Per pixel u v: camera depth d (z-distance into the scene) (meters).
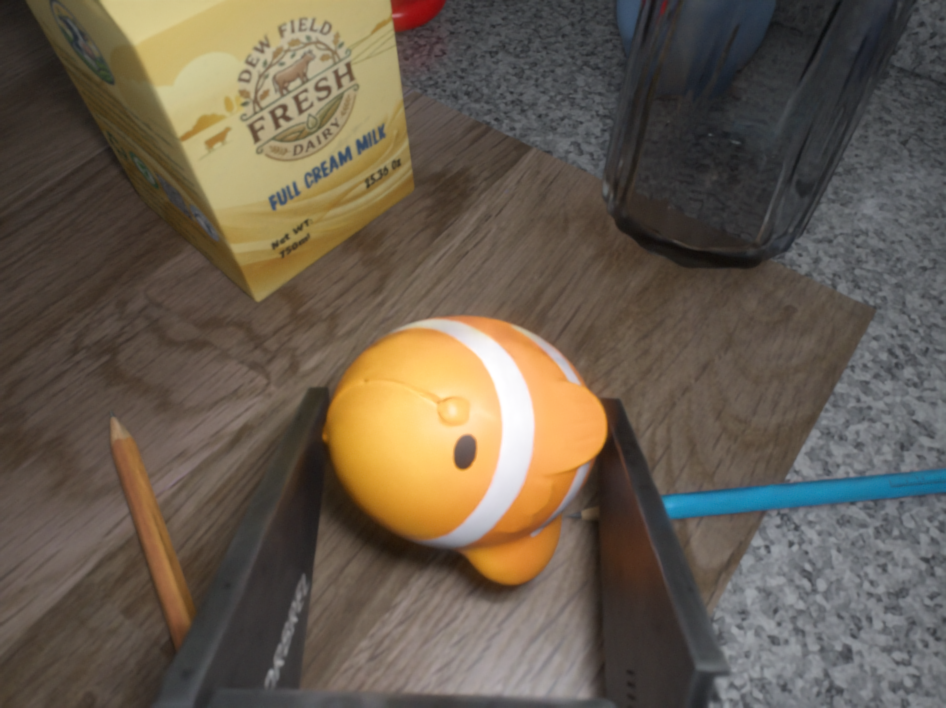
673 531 0.111
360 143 0.239
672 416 0.220
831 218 0.268
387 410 0.125
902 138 0.293
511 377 0.128
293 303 0.249
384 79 0.230
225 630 0.089
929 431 0.216
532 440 0.127
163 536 0.196
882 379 0.227
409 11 0.334
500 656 0.182
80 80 0.223
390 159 0.256
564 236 0.264
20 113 0.313
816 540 0.198
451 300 0.248
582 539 0.199
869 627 0.185
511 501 0.129
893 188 0.276
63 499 0.209
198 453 0.216
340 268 0.258
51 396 0.229
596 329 0.240
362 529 0.202
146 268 0.259
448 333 0.134
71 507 0.207
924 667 0.179
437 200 0.277
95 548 0.200
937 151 0.288
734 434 0.216
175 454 0.216
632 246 0.261
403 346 0.133
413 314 0.245
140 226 0.272
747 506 0.197
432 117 0.306
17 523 0.205
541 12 0.351
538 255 0.259
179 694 0.079
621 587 0.126
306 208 0.238
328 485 0.209
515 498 0.129
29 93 0.321
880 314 0.242
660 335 0.238
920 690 0.176
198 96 0.183
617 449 0.134
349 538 0.200
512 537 0.140
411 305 0.247
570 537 0.199
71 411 0.226
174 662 0.084
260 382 0.230
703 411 0.221
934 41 0.303
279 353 0.237
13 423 0.223
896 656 0.180
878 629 0.184
